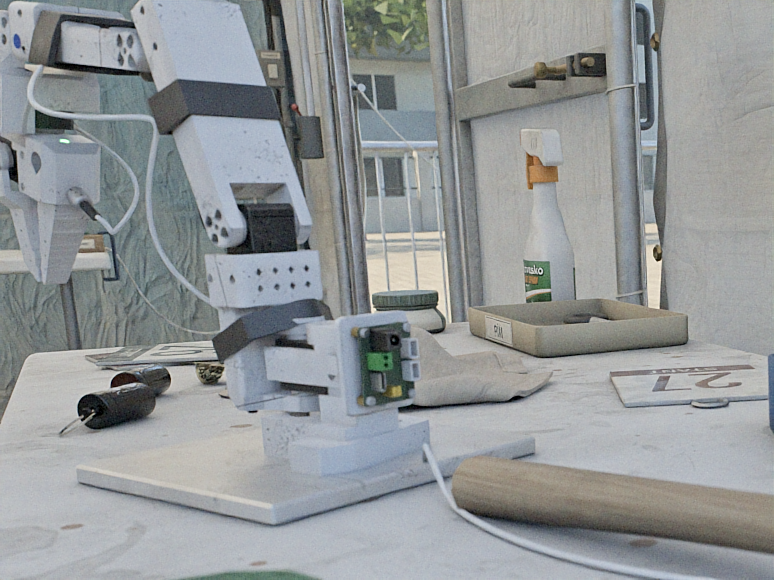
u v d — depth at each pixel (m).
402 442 0.660
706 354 1.102
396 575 0.486
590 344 1.123
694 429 0.761
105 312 4.157
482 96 2.174
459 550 0.517
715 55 1.408
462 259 2.414
